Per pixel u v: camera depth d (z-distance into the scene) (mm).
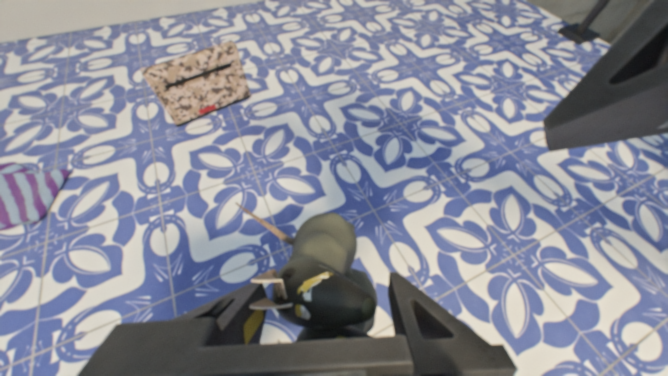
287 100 421
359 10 604
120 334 74
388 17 590
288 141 372
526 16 615
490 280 274
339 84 449
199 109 381
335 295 109
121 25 532
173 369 64
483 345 87
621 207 330
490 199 330
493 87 459
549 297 267
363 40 531
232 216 305
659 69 63
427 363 84
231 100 404
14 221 287
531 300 264
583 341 246
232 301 104
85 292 255
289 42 518
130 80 436
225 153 356
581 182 349
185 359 66
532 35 566
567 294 269
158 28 530
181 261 274
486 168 357
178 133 374
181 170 338
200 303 253
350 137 381
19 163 336
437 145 378
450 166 357
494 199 330
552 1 1135
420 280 272
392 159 361
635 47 67
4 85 418
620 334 250
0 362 222
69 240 283
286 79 452
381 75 467
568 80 478
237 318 92
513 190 339
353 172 346
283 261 278
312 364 63
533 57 517
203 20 554
